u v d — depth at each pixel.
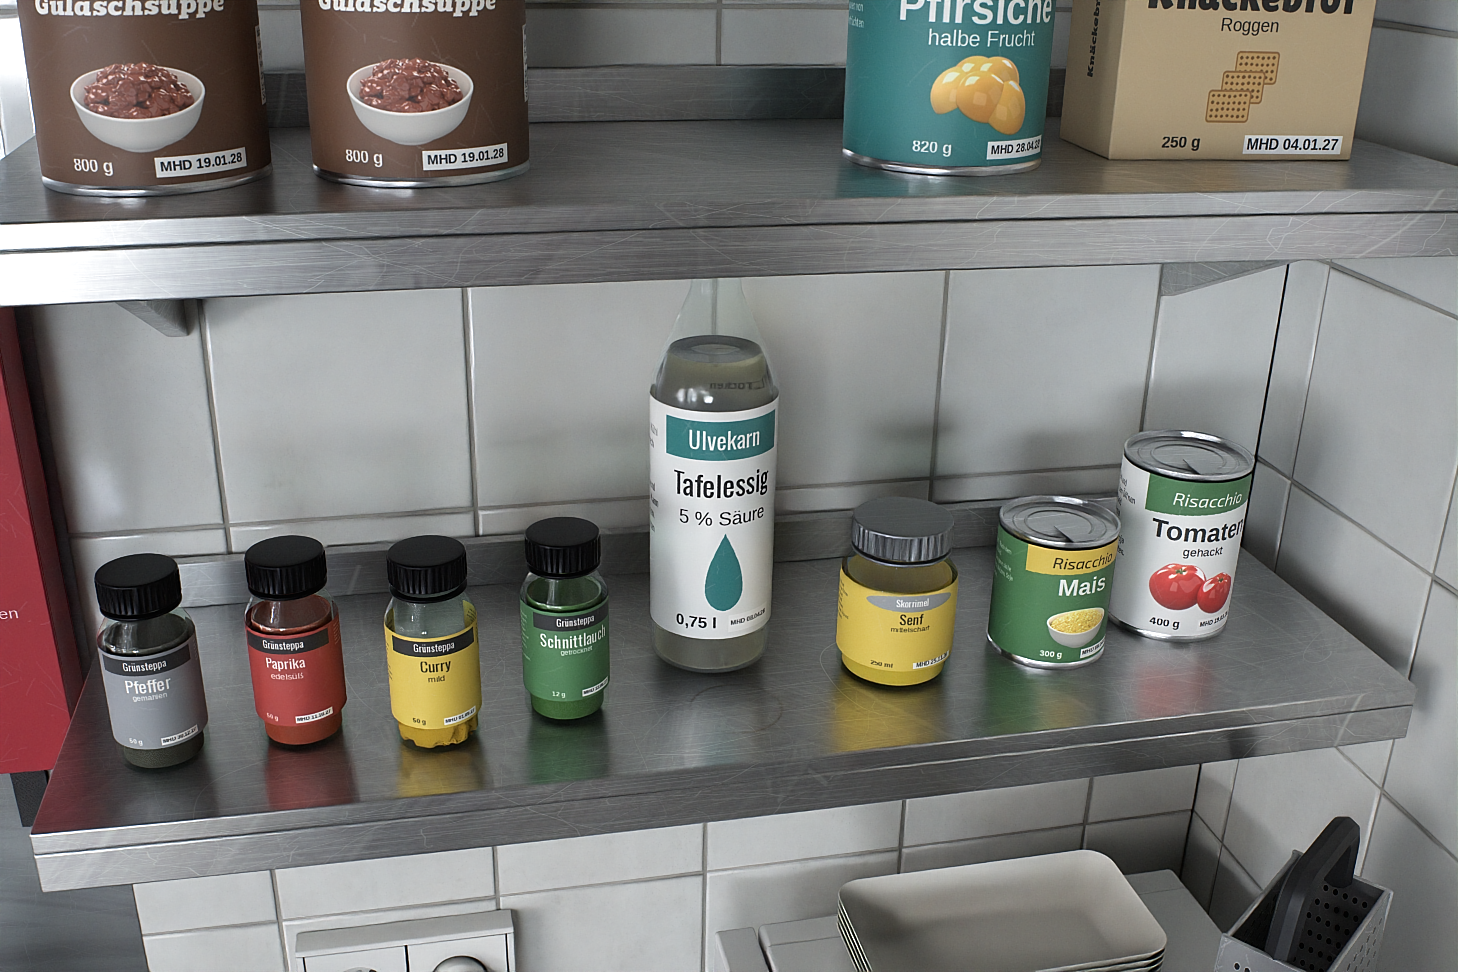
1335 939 0.809
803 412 0.934
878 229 0.641
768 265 0.636
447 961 1.016
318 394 0.860
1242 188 0.677
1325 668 0.838
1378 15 0.857
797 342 0.914
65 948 0.970
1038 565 0.809
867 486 0.966
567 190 0.634
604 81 0.812
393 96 0.616
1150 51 0.721
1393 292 0.867
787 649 0.848
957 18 0.657
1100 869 0.999
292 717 0.726
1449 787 0.842
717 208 0.621
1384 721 0.824
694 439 0.761
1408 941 0.886
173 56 0.592
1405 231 0.700
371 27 0.605
